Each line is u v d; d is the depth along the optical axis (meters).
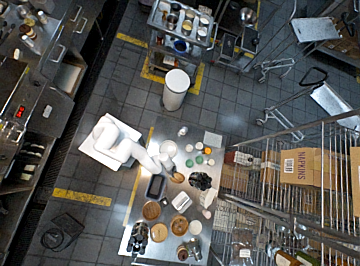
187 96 2.361
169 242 1.195
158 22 1.603
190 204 1.280
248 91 2.626
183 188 1.296
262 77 2.596
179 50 1.915
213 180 1.365
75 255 1.694
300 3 3.388
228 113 2.458
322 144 0.628
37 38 1.278
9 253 1.586
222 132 2.370
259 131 2.517
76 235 1.594
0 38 1.210
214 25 2.746
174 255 1.185
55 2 1.371
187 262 1.195
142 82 2.249
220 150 1.435
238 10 2.639
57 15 1.352
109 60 2.206
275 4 2.010
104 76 2.146
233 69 2.648
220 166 1.405
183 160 1.343
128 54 2.287
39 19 1.280
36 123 1.377
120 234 1.823
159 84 2.300
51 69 1.384
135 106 2.158
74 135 1.922
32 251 1.624
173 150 1.336
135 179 1.975
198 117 2.332
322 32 1.921
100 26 2.285
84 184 1.843
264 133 2.531
